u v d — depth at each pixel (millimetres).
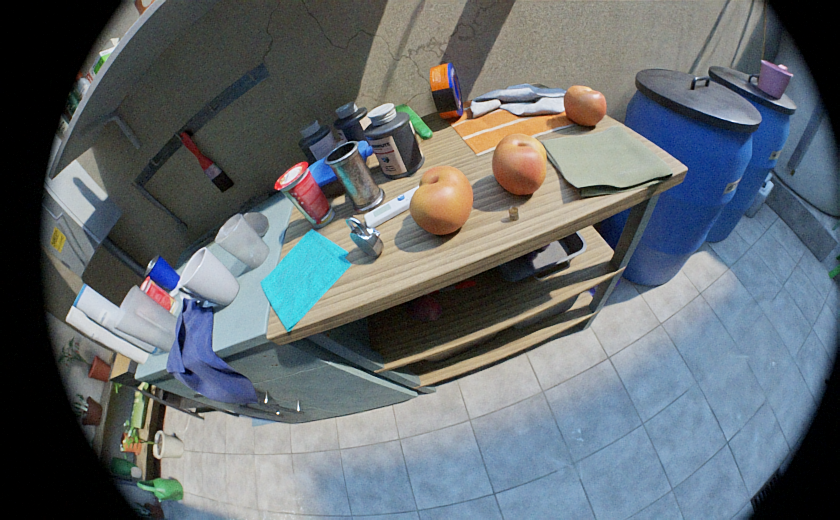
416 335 616
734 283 762
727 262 832
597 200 312
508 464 694
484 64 584
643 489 480
